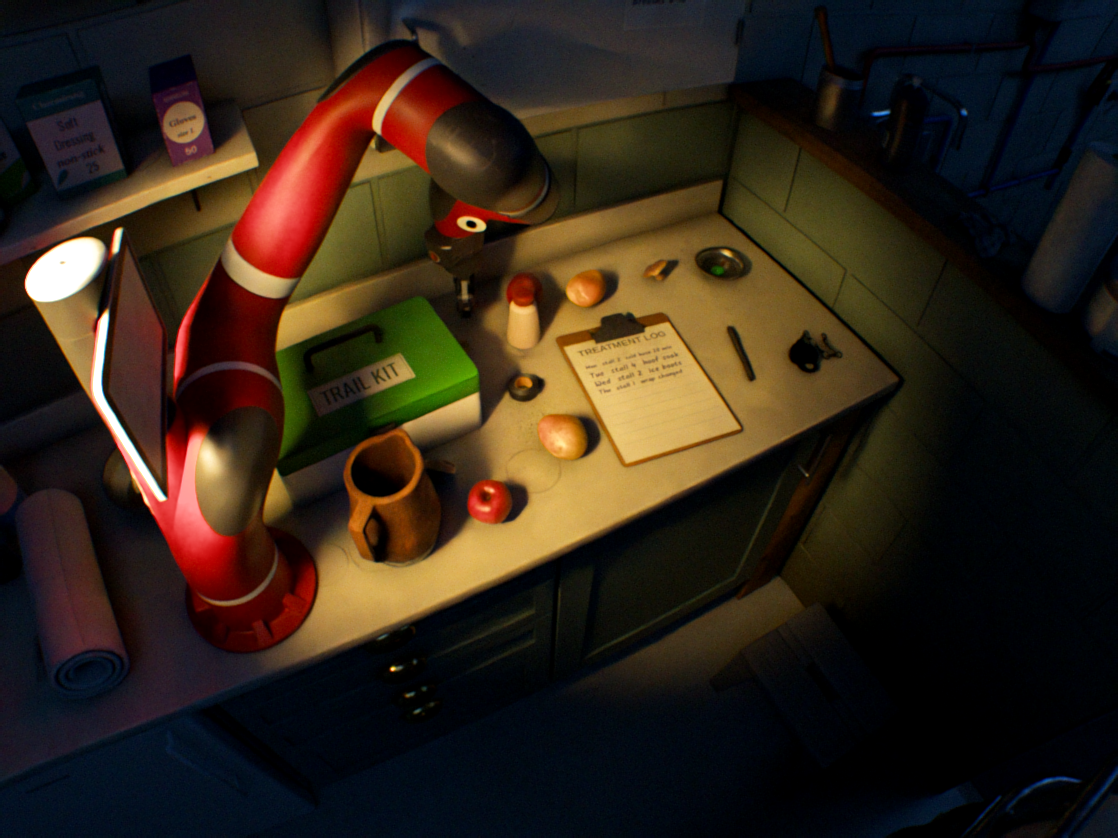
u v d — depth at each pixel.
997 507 1.205
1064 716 1.158
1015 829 0.710
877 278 1.310
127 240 0.668
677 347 1.337
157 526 1.063
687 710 1.780
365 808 1.589
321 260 1.248
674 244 1.557
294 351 1.138
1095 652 1.058
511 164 0.687
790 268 1.538
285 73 0.965
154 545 1.040
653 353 1.325
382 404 1.068
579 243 1.510
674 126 1.423
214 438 0.727
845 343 1.370
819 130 1.279
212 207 1.060
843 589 1.764
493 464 1.163
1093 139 2.492
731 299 1.441
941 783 1.581
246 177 1.057
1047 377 1.014
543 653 1.484
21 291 0.957
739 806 1.608
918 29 1.526
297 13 0.904
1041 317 0.948
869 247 1.298
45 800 0.921
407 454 0.985
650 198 1.517
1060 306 0.943
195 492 0.736
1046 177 2.491
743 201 1.593
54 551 0.881
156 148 0.852
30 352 1.036
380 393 1.082
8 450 1.110
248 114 0.982
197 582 0.849
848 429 1.476
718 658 1.875
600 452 1.183
